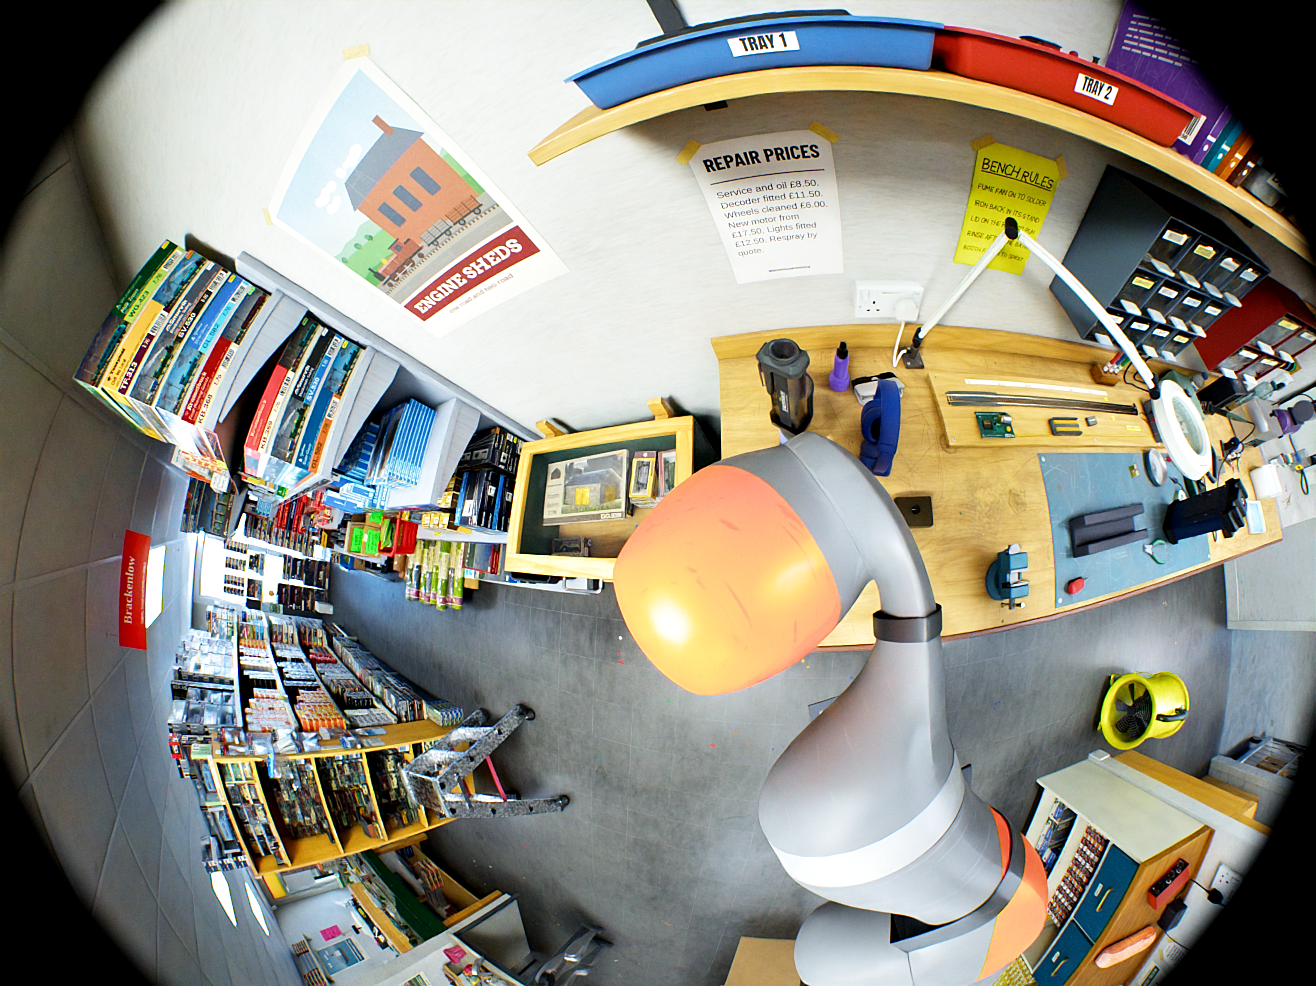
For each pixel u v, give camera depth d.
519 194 0.357
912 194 0.258
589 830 1.320
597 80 0.105
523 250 0.478
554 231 0.445
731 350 0.738
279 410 0.425
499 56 0.111
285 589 2.761
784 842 0.108
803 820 0.106
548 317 0.671
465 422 0.981
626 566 0.162
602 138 0.273
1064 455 0.364
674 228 0.443
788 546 0.144
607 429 1.002
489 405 1.054
